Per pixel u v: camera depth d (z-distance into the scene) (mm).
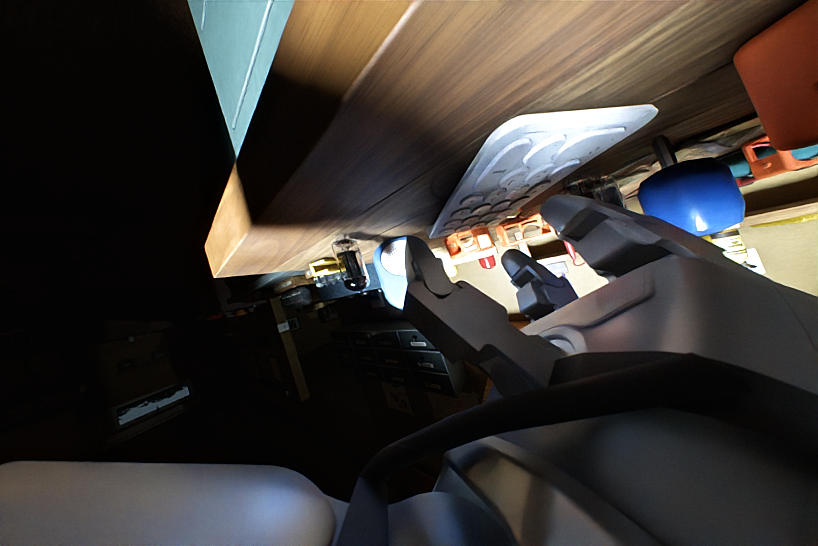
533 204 212
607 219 86
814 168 329
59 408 2273
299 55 52
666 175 105
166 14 431
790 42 51
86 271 1623
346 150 62
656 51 53
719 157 196
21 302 1961
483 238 344
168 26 448
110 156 714
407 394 1036
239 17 154
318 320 5228
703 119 104
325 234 138
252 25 144
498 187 109
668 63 59
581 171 140
